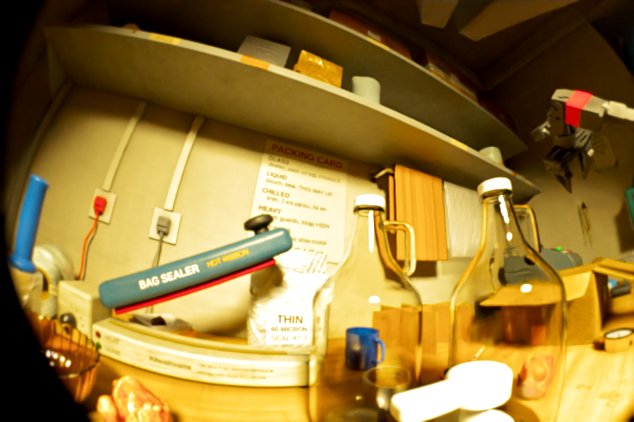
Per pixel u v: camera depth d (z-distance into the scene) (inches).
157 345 7.33
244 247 12.72
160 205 18.99
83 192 13.63
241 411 6.45
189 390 6.58
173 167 21.04
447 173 37.47
